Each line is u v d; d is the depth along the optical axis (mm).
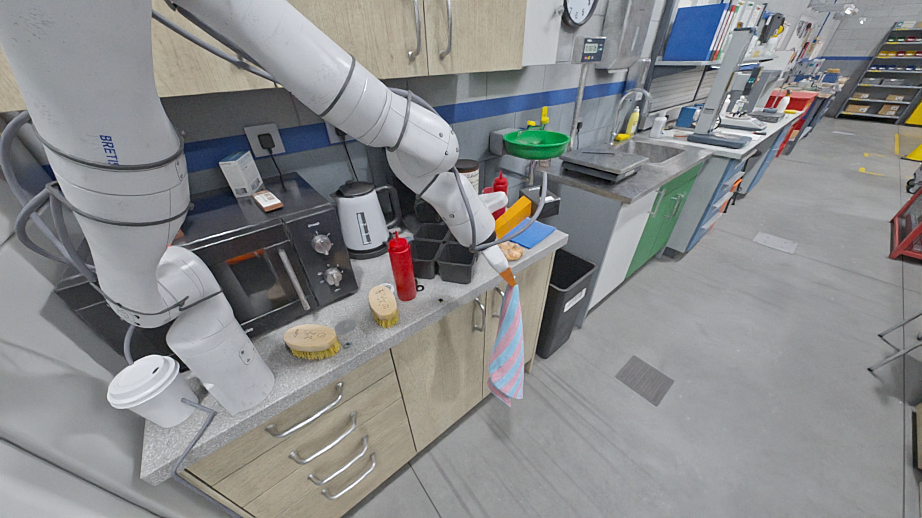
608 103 1969
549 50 1233
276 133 881
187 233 591
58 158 233
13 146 574
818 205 3196
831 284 2129
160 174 272
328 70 271
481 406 1467
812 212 3064
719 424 1358
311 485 825
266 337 707
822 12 4762
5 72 391
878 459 1213
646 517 1094
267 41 254
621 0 1483
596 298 1780
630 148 2169
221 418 547
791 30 4173
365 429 870
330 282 733
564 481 1197
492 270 902
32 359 413
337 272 733
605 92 1889
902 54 6021
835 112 7199
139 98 220
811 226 2826
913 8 5897
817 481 1162
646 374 1579
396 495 1175
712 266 2349
